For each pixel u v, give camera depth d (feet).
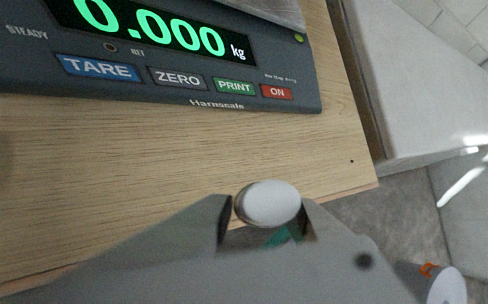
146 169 0.576
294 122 0.907
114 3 0.466
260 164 0.788
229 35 0.624
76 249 0.482
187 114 0.653
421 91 1.990
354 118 1.168
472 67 3.293
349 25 1.634
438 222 6.468
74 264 0.479
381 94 1.545
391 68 1.676
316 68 1.025
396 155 1.599
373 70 1.518
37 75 0.425
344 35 1.675
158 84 0.548
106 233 0.515
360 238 0.204
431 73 2.196
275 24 0.724
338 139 1.069
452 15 2.567
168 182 0.604
